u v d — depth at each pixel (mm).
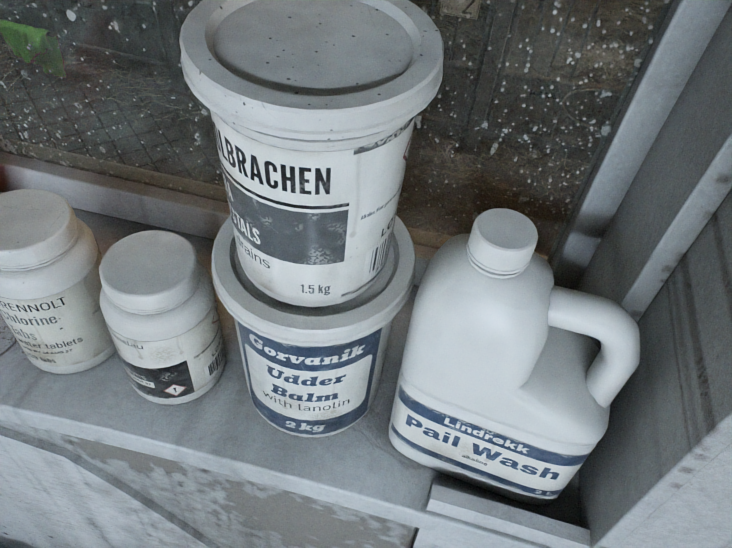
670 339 406
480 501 489
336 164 316
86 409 547
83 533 803
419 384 445
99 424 538
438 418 462
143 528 732
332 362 446
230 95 287
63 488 690
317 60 316
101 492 672
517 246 362
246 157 325
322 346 428
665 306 426
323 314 414
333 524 603
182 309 475
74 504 724
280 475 517
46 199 495
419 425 482
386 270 444
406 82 300
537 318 382
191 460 539
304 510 596
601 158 506
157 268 467
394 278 433
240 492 603
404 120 303
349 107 284
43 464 647
